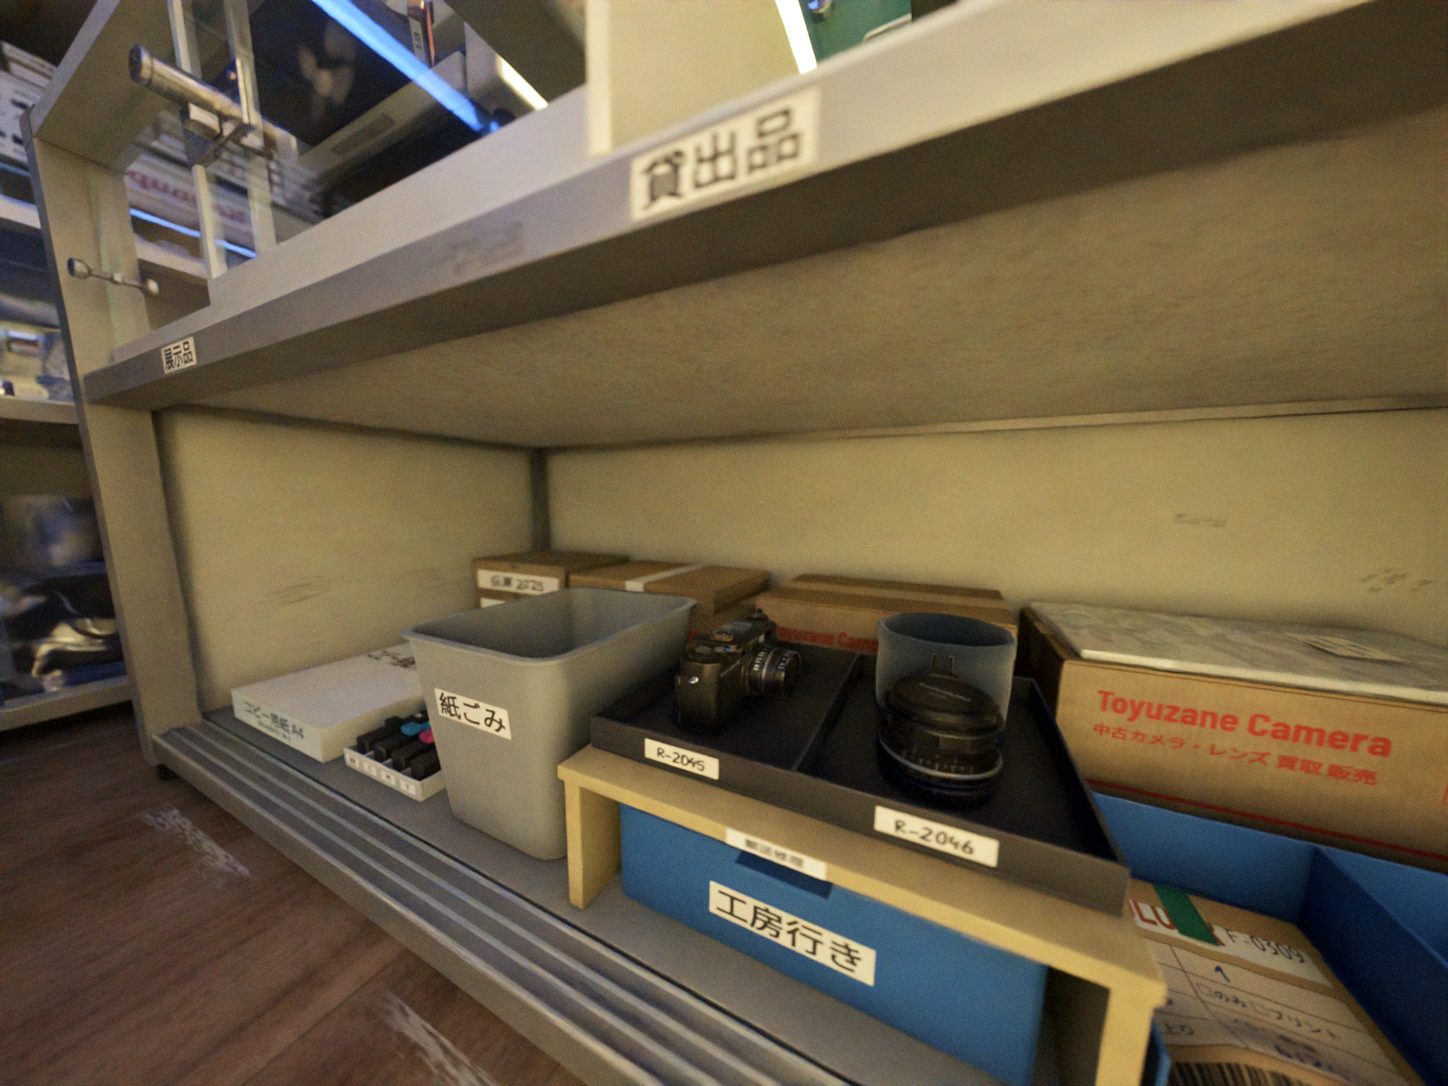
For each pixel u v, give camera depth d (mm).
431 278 201
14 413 550
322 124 490
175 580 510
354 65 423
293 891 377
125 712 685
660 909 289
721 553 808
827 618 509
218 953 326
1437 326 266
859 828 222
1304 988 244
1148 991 156
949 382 401
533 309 219
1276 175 144
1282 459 489
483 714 318
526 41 353
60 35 1532
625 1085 213
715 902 267
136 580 485
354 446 673
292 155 538
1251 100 102
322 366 319
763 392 444
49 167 421
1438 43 89
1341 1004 237
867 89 117
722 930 268
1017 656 591
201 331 312
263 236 305
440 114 433
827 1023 230
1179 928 277
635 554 894
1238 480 506
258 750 473
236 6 286
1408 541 457
